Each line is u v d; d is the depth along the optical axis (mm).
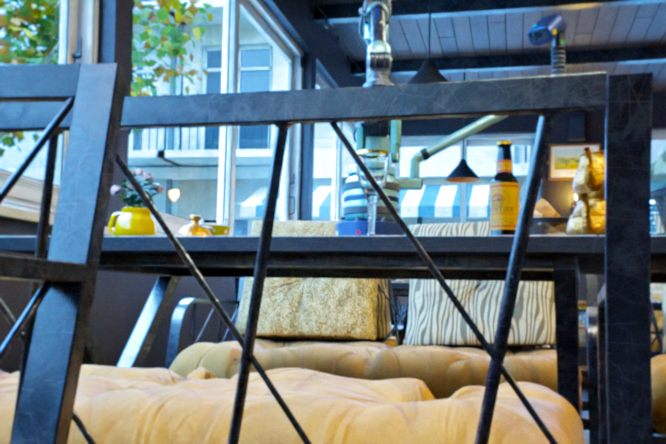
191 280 3671
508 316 764
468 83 750
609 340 737
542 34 2084
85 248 678
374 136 2057
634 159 716
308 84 5767
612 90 714
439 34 6391
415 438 878
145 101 835
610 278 731
